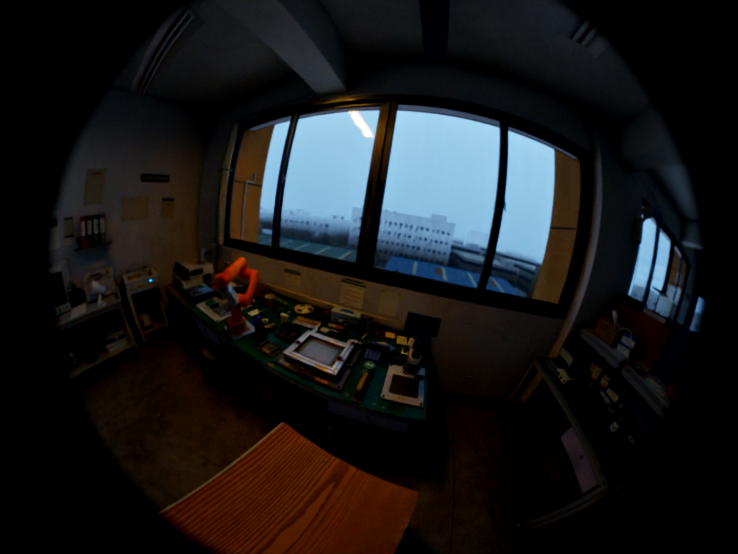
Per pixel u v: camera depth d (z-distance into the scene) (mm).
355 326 1411
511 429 1033
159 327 1203
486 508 371
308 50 600
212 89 941
